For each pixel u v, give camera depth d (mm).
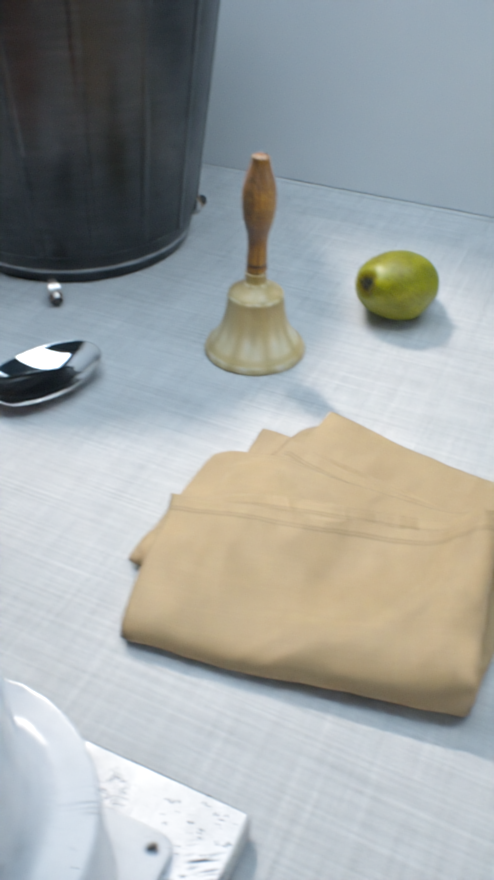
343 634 429
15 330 698
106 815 357
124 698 426
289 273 782
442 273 786
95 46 613
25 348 677
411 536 494
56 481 553
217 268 788
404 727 415
